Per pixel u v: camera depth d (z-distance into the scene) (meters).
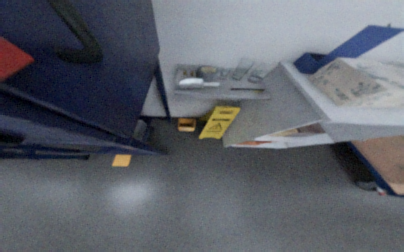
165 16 0.383
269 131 0.577
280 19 0.383
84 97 0.122
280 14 0.370
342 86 0.358
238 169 1.048
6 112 0.077
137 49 0.242
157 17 0.387
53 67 0.091
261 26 0.404
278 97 0.537
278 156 1.149
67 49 0.092
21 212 0.783
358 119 0.342
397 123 0.344
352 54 0.381
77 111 0.115
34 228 0.743
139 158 1.045
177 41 0.463
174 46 0.484
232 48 0.486
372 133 0.593
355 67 0.336
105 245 0.721
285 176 1.041
